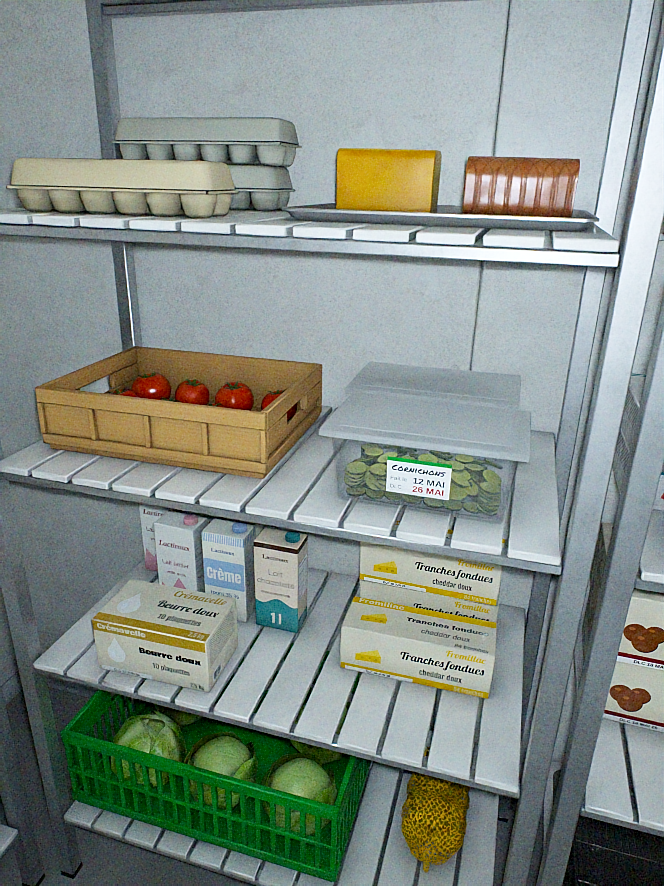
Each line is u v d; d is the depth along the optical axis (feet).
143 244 4.343
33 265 4.653
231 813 4.021
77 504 5.379
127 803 4.320
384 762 3.351
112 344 4.705
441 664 3.671
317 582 4.704
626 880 3.974
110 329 4.663
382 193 3.022
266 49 3.680
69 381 3.633
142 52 3.885
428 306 3.946
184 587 4.296
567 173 2.624
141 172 2.765
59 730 5.862
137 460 3.436
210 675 3.655
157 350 4.216
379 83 3.576
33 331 4.866
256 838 4.031
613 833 4.338
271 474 3.364
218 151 3.464
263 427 3.129
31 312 4.808
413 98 3.555
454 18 3.364
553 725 2.945
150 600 3.872
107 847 4.853
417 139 3.624
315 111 3.725
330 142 3.763
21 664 3.904
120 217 2.733
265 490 3.150
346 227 2.459
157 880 4.634
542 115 3.409
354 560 4.783
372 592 4.208
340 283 4.051
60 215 2.772
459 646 3.622
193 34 3.764
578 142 3.406
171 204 2.817
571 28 3.236
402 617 3.852
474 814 4.449
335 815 3.734
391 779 4.695
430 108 3.549
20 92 4.202
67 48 4.008
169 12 3.646
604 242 2.169
